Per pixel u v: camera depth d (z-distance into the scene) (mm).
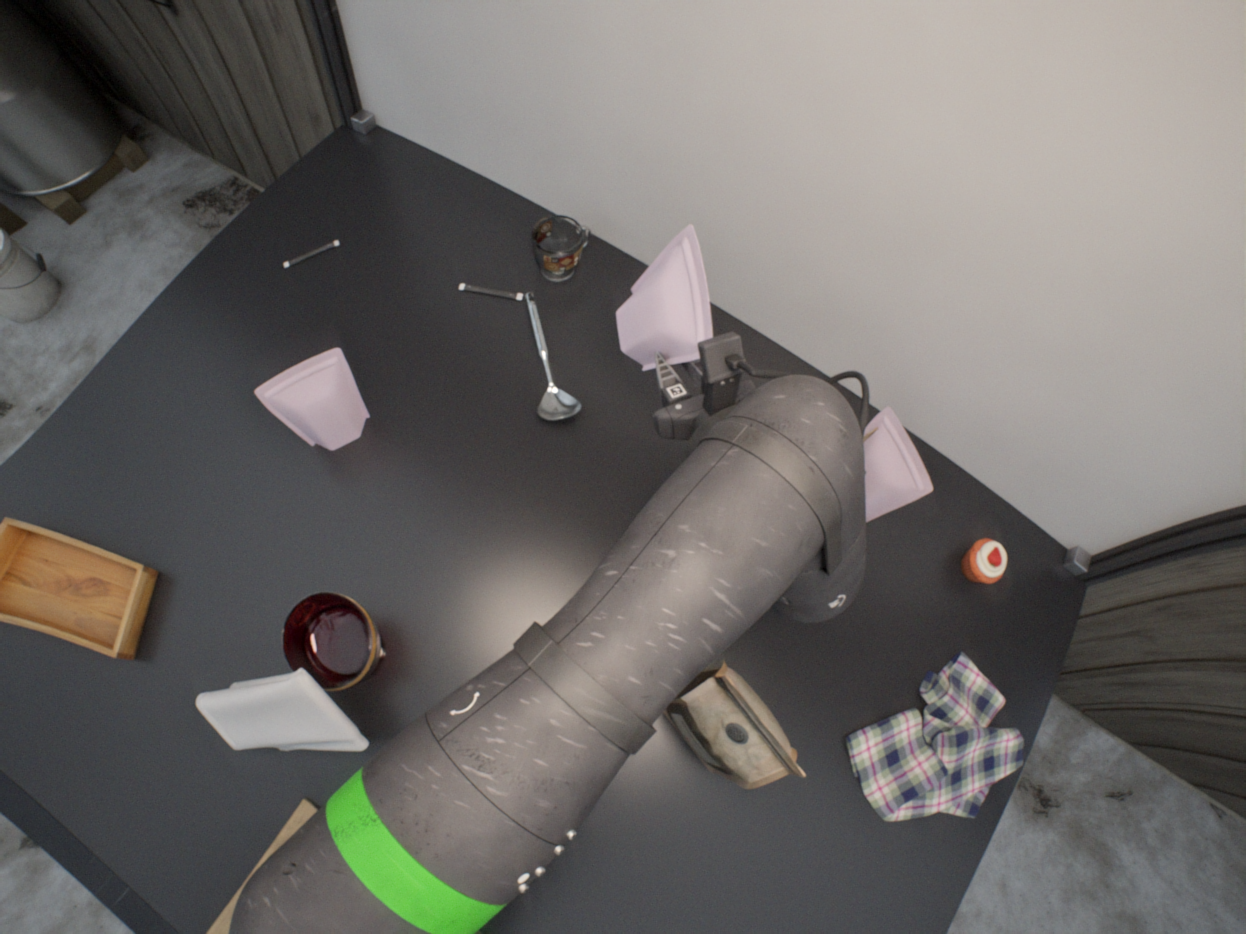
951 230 696
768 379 1065
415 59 972
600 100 854
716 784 828
